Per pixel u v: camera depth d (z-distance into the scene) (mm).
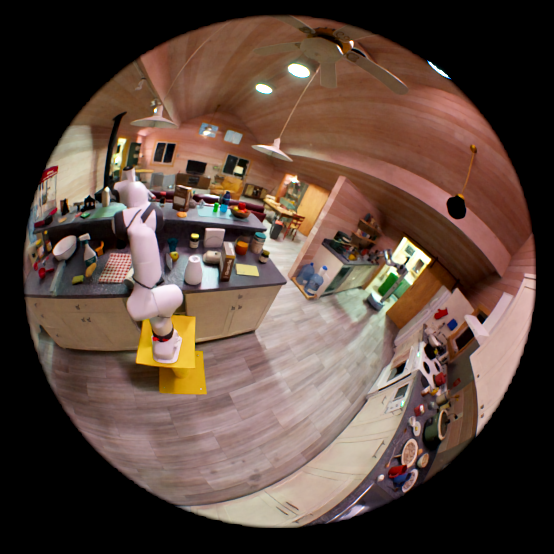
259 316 1536
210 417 836
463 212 753
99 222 572
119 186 402
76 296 323
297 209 6209
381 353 2249
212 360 1293
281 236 4753
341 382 1575
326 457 603
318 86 1436
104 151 1074
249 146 6014
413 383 907
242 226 1368
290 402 1213
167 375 945
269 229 4843
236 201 2650
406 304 3095
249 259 1329
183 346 680
